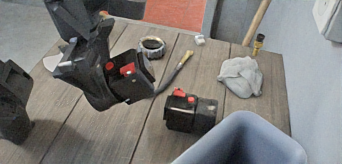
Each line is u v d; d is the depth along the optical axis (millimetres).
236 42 2411
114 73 420
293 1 820
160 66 724
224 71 691
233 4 2221
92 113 590
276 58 806
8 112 446
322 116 476
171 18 2670
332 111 442
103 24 443
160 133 572
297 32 725
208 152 405
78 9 351
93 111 595
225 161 495
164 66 726
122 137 555
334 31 441
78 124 566
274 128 427
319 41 560
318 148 463
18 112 461
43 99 603
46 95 612
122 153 529
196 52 784
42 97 607
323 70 513
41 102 596
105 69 421
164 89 665
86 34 363
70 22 349
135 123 584
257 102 666
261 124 437
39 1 2556
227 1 2215
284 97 689
